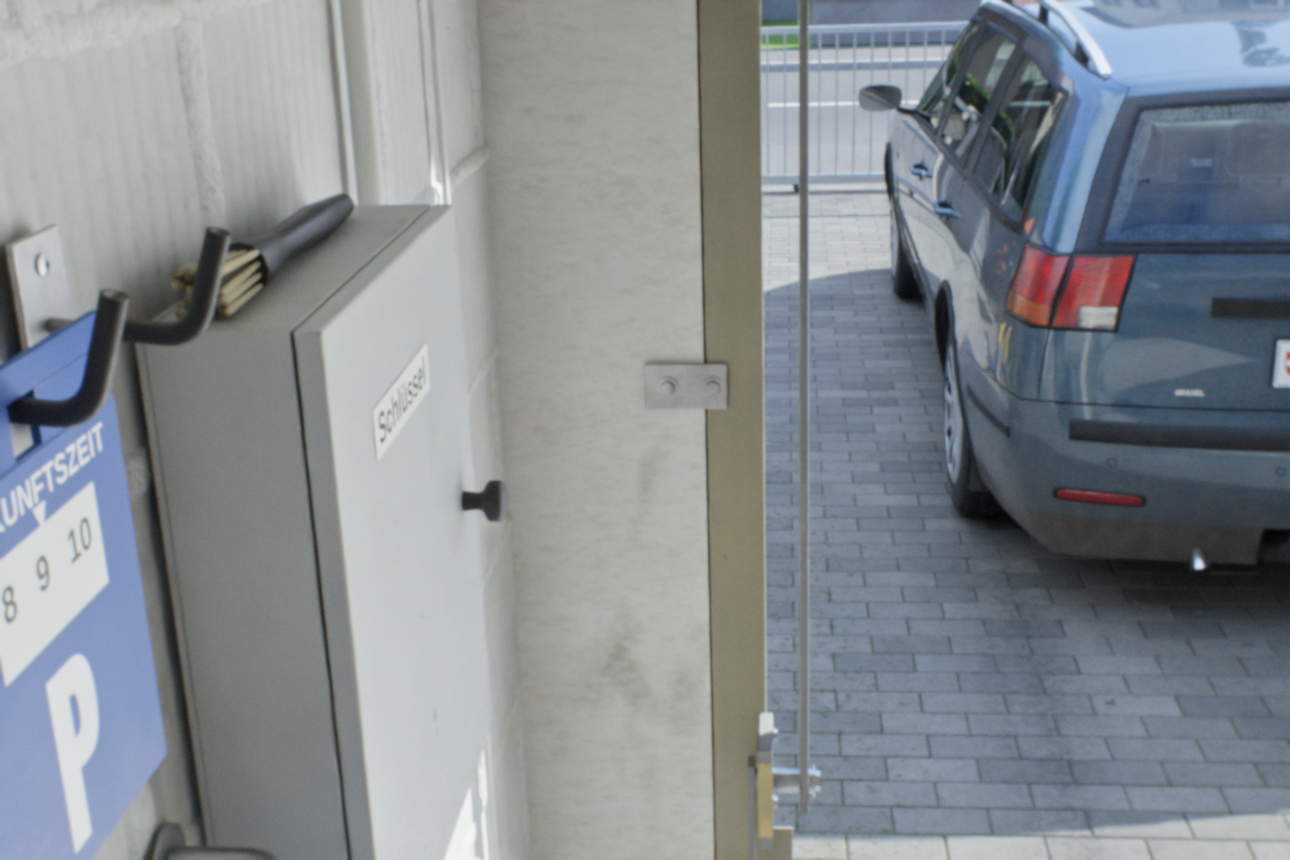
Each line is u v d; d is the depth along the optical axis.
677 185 1.261
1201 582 4.283
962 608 4.175
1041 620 4.093
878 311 7.116
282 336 0.562
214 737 0.619
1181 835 3.157
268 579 0.594
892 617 4.140
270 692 0.610
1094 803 3.277
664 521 1.358
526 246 1.289
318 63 0.809
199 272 0.485
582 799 1.457
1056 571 4.380
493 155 1.266
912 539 4.627
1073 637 4.003
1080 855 3.103
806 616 1.337
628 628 1.395
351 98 0.842
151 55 0.599
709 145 1.247
